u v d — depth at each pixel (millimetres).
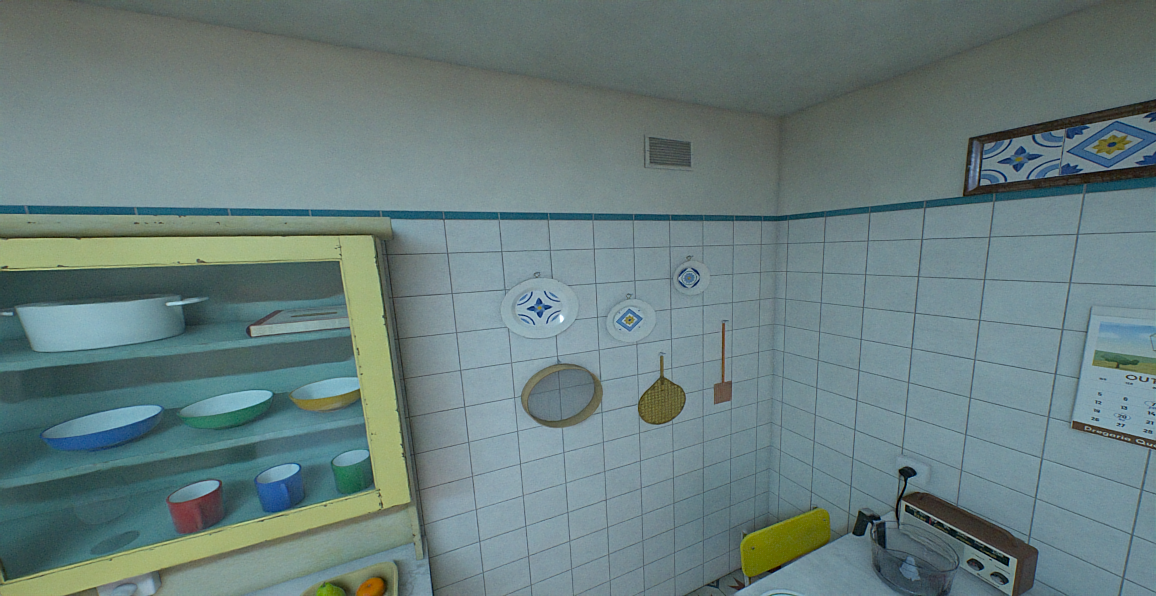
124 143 798
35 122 745
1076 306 926
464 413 1168
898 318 1262
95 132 779
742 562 1171
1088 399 918
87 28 757
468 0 775
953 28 930
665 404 1478
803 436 1626
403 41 916
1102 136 857
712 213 1465
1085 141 878
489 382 1188
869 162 1283
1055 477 990
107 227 585
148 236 617
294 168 920
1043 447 1003
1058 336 957
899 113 1194
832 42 978
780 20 876
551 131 1167
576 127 1198
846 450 1469
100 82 773
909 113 1171
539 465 1298
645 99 1284
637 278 1363
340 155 955
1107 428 897
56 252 569
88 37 759
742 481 1735
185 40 816
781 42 971
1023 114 965
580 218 1239
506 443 1238
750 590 1030
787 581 1054
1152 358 833
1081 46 874
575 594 1430
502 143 1112
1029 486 1035
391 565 998
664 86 1215
